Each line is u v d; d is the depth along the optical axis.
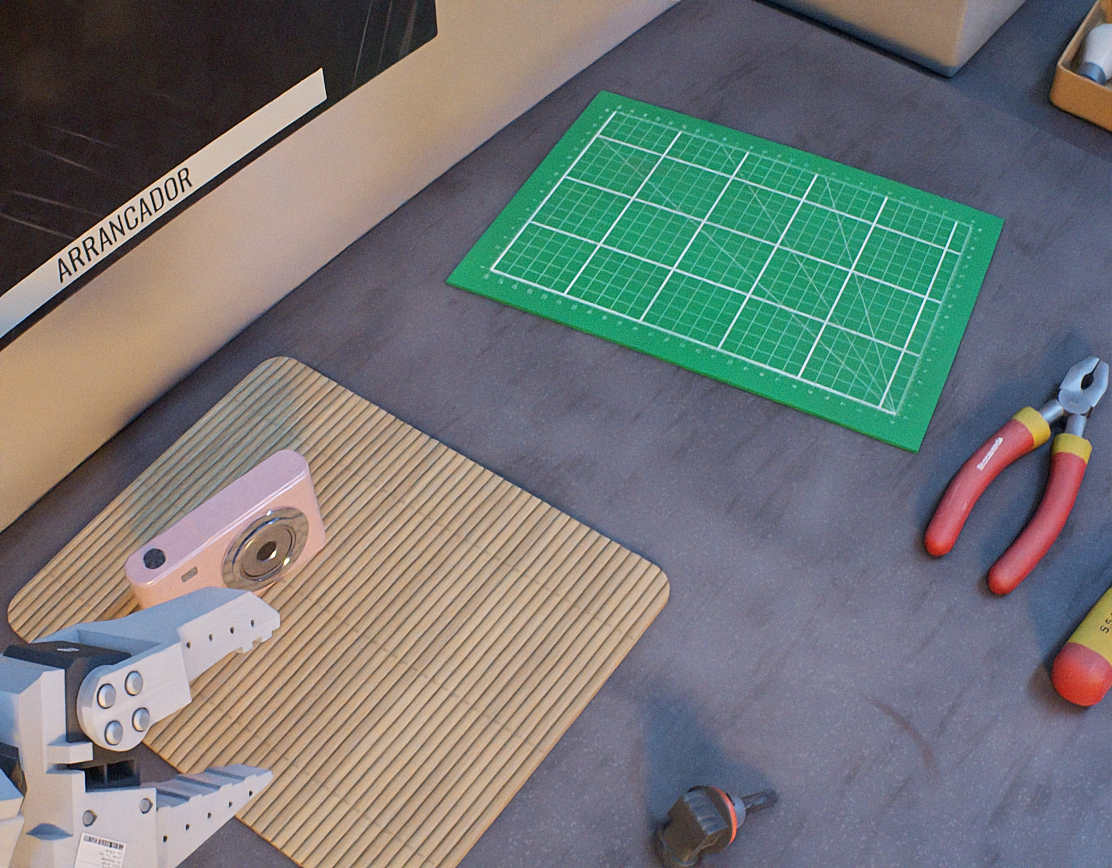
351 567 0.670
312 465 0.713
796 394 0.739
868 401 0.735
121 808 0.313
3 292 0.447
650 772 0.598
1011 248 0.819
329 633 0.645
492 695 0.622
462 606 0.654
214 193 0.708
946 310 0.780
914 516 0.686
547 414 0.737
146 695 0.318
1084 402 0.713
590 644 0.639
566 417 0.735
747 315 0.779
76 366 0.685
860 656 0.633
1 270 0.441
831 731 0.608
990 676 0.622
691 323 0.776
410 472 0.709
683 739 0.608
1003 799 0.579
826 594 0.657
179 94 0.471
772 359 0.756
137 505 0.698
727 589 0.661
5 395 0.650
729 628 0.647
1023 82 1.023
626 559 0.670
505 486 0.701
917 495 0.695
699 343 0.765
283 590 0.662
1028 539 0.656
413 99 0.810
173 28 0.451
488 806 0.585
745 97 0.923
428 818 0.582
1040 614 0.644
